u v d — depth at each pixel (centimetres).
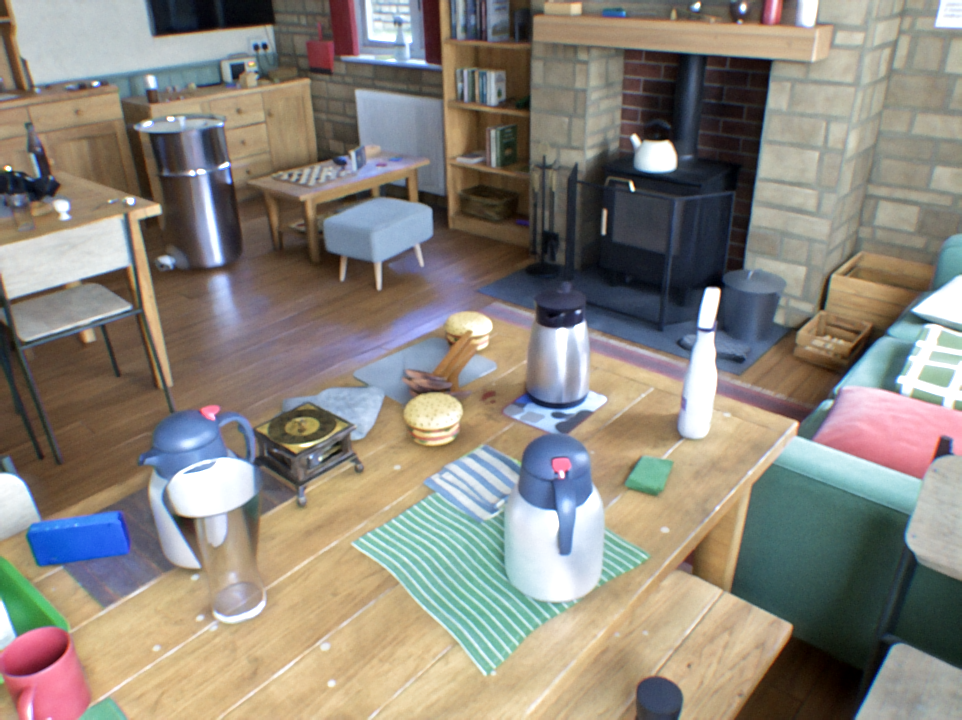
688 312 378.4
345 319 381.2
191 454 112.8
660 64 389.0
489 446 147.8
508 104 450.0
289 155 580.2
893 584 131.8
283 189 433.6
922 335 234.7
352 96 555.8
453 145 476.7
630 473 137.4
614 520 128.2
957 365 220.5
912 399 199.9
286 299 404.6
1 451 286.5
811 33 294.6
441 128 497.4
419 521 128.9
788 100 324.3
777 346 346.4
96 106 461.5
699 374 143.0
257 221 521.8
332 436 133.7
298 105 573.4
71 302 291.3
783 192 339.5
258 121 551.5
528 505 108.0
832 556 167.6
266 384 326.3
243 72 562.8
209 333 370.8
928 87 323.8
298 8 559.1
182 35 536.5
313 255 446.7
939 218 339.1
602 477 138.5
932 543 125.1
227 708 97.9
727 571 163.6
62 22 478.0
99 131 467.0
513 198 476.1
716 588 156.7
